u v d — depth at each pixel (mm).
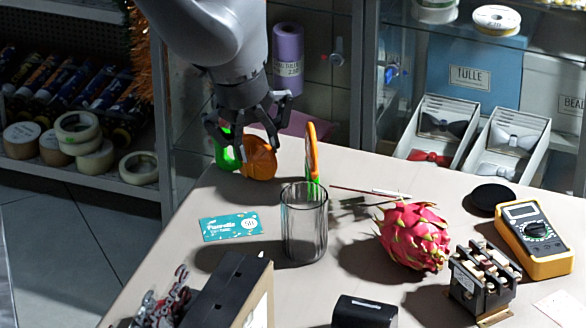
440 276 2151
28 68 3781
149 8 1950
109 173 3533
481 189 2278
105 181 3517
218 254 2173
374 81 2766
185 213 2240
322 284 2131
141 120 3632
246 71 2082
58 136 3496
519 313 2098
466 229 2231
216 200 2265
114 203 3727
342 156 2356
